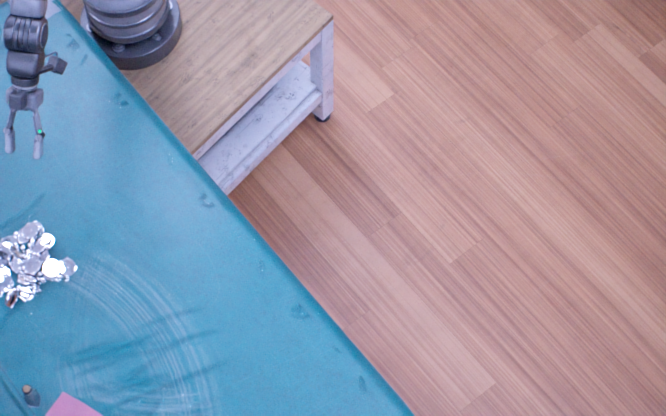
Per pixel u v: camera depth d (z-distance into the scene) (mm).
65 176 2287
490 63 3058
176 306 2169
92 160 2303
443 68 3052
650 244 2831
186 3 2664
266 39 2619
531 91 3021
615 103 3004
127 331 2147
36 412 2083
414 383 2686
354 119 2988
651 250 2824
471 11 3130
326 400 2092
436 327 2745
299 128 2978
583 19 3117
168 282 2189
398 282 2795
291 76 2866
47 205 2259
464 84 3031
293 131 2975
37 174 2289
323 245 2838
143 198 2266
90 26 2573
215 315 2161
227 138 2793
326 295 2782
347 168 2928
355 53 3074
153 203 2262
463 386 2682
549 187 2900
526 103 3005
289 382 2106
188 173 2294
